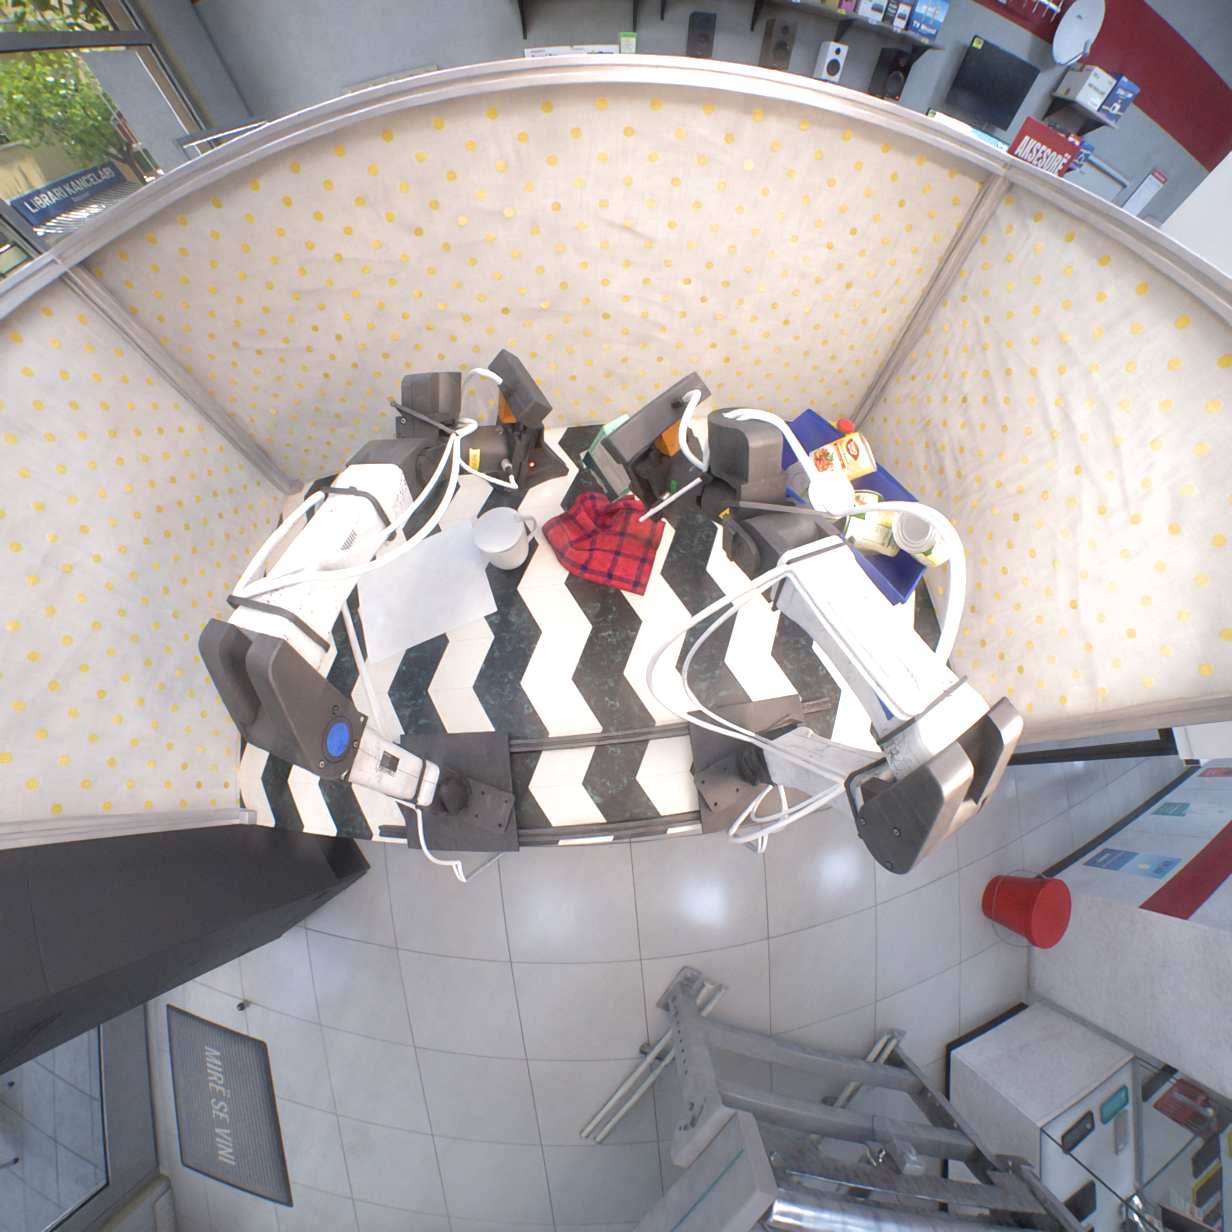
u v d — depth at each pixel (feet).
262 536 2.345
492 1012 3.057
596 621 2.263
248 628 0.610
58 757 0.747
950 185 0.971
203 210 0.740
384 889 3.536
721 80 0.712
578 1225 1.841
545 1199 1.991
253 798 1.803
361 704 2.067
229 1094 2.046
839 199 1.175
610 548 2.383
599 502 2.468
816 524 0.994
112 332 0.896
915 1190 0.827
